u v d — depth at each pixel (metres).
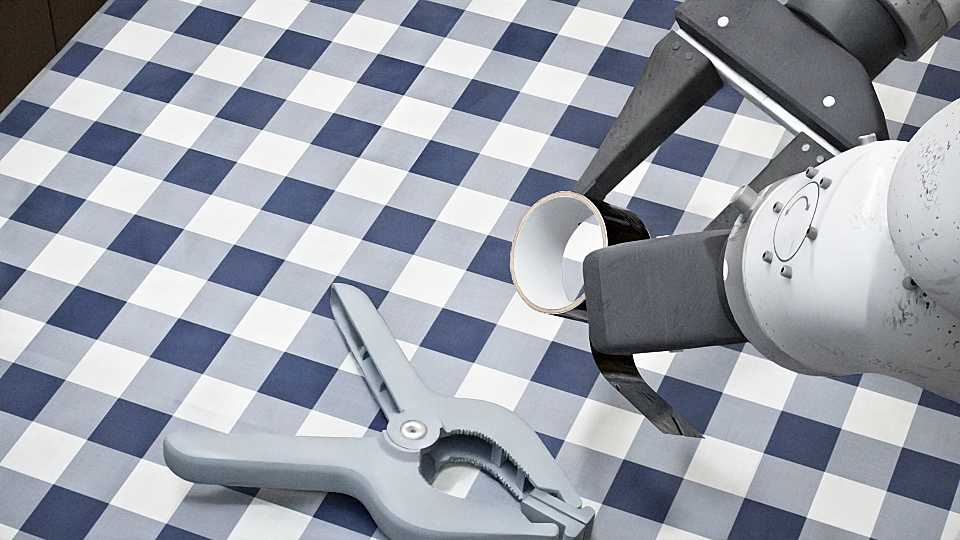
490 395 1.113
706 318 0.782
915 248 0.601
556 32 1.356
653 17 1.369
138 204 1.226
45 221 1.214
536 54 1.338
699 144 1.272
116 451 1.081
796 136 1.007
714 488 1.066
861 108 0.991
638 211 1.225
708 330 0.782
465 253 1.197
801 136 1.005
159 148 1.264
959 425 1.101
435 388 1.117
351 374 1.124
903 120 1.291
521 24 1.362
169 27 1.356
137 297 1.167
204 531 1.042
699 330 0.782
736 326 0.780
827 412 1.107
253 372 1.124
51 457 1.078
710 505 1.058
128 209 1.222
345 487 1.037
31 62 2.164
